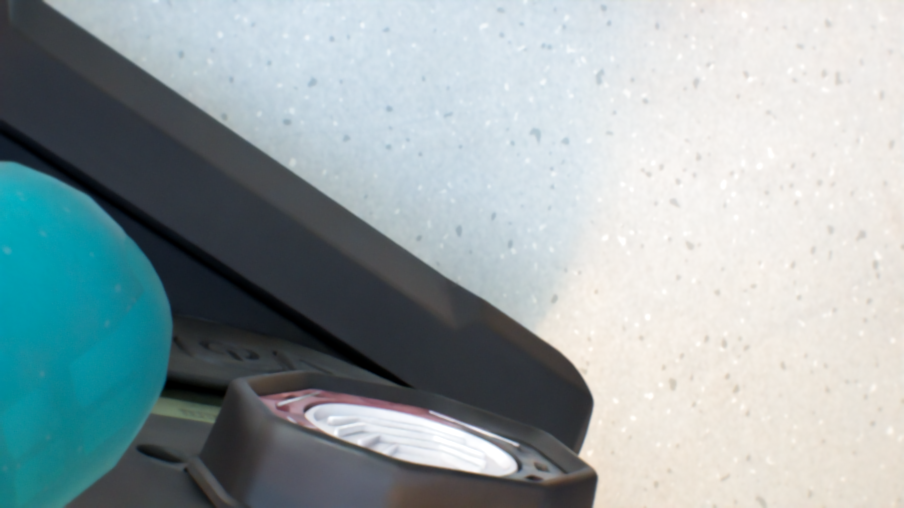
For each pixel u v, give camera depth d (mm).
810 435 355
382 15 315
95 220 136
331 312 283
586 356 335
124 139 270
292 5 309
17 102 263
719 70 341
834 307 355
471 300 298
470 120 323
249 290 285
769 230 348
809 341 353
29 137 263
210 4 304
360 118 315
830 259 354
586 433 305
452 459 206
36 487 131
